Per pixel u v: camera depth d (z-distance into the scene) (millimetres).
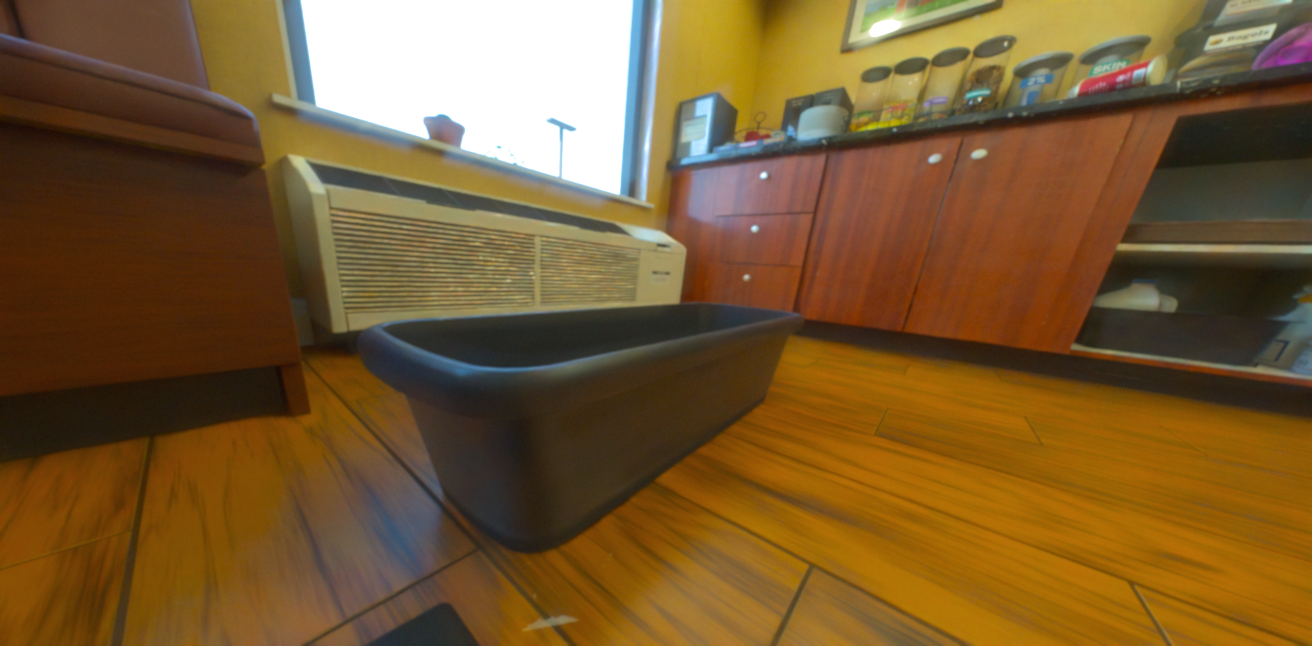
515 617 216
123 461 336
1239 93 709
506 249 862
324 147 721
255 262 376
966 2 1335
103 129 277
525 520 243
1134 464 481
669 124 1455
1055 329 916
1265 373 751
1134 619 245
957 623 233
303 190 599
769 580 255
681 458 400
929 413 621
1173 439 581
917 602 246
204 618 203
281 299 398
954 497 374
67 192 289
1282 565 308
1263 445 583
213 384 407
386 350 215
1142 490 415
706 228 1482
